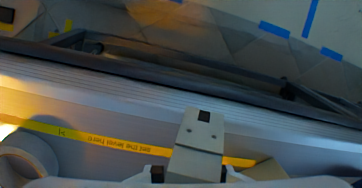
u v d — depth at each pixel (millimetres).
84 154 360
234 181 163
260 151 404
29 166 355
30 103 321
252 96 400
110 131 353
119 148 364
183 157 167
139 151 370
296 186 126
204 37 1187
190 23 1154
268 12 1181
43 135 340
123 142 361
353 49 1330
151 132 362
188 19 1146
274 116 387
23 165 353
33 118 329
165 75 369
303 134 382
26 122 329
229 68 1112
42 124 334
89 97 309
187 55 1065
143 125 356
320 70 1346
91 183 135
